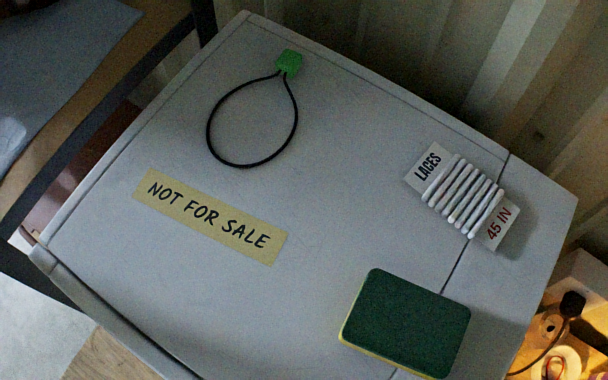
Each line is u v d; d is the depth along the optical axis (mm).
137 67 545
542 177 453
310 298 402
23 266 523
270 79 494
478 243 423
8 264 492
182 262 413
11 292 1634
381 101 485
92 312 394
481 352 382
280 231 426
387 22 535
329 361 380
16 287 1644
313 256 418
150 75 1093
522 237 426
